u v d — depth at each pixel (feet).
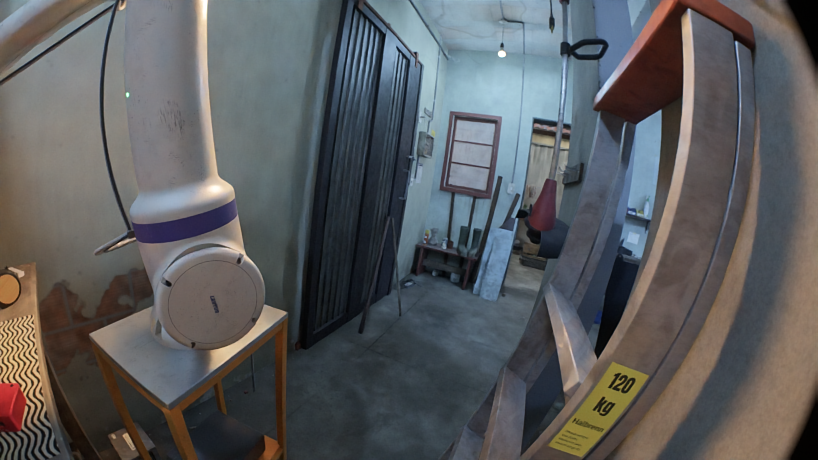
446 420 3.975
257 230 4.101
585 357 0.888
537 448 0.705
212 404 3.651
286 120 4.055
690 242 0.428
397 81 6.481
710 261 0.396
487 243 10.001
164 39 0.783
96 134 1.906
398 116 7.031
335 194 5.387
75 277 1.958
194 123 0.990
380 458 3.193
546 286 1.697
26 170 1.371
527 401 2.969
